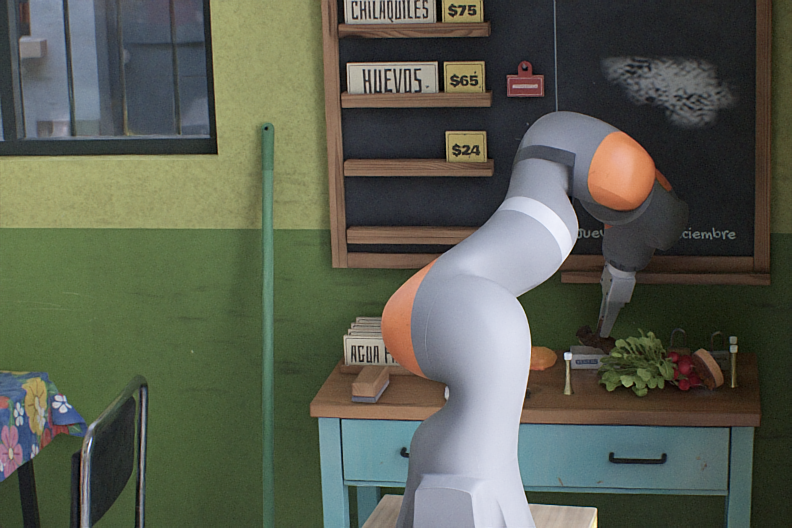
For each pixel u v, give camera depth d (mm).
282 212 3517
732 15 3229
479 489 2540
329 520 3271
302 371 3599
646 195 2790
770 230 3350
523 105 3347
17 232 3633
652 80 3289
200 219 3552
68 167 3574
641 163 2741
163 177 3543
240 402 3642
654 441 3112
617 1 3262
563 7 3283
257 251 3547
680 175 3328
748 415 3060
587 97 3320
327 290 3543
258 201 3520
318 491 3665
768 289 3380
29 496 3615
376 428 3200
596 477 3150
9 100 3619
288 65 3435
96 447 3062
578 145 2744
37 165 3586
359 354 3374
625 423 3105
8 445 3381
